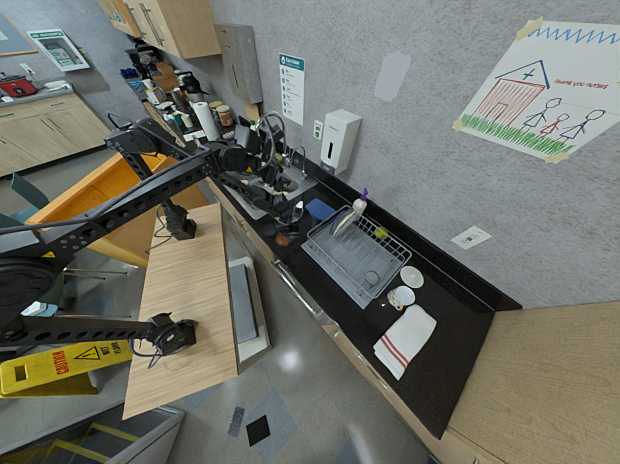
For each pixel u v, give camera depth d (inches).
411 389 21.91
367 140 29.03
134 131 15.26
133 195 10.65
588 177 14.28
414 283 29.97
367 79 23.48
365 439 42.38
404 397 21.46
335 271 31.17
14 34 79.65
